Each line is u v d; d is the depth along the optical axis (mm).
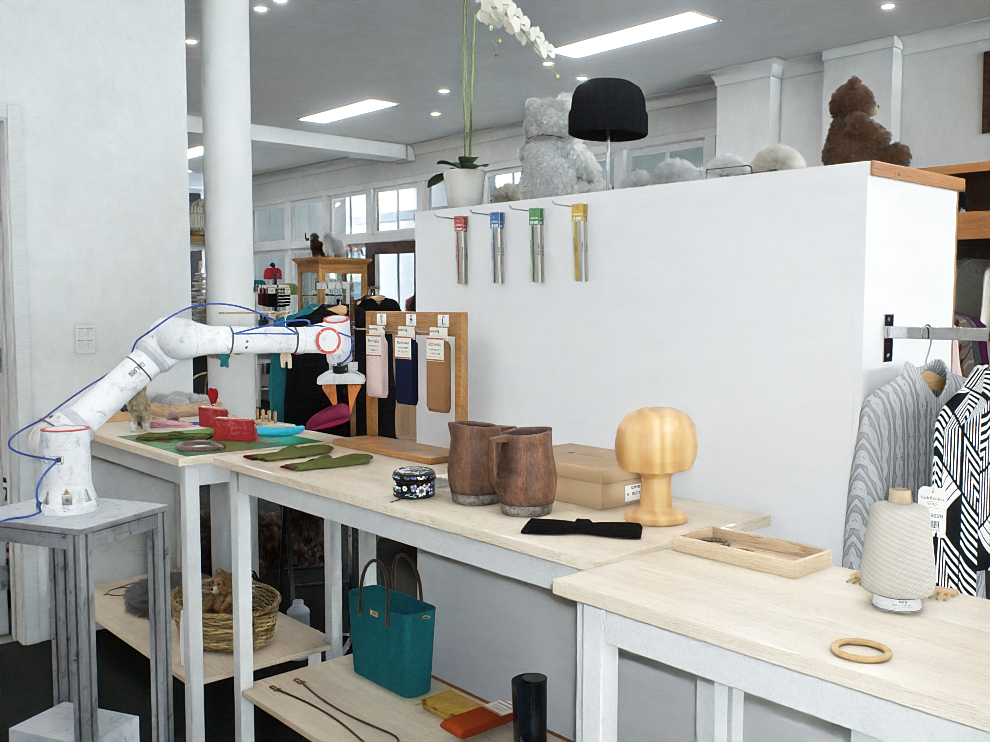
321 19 5813
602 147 8444
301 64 6914
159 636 2538
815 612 1396
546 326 2614
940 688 1122
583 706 1574
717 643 1326
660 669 2374
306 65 6943
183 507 2838
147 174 4007
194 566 2851
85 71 3819
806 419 2043
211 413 3413
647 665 2405
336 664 3010
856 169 1932
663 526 1927
